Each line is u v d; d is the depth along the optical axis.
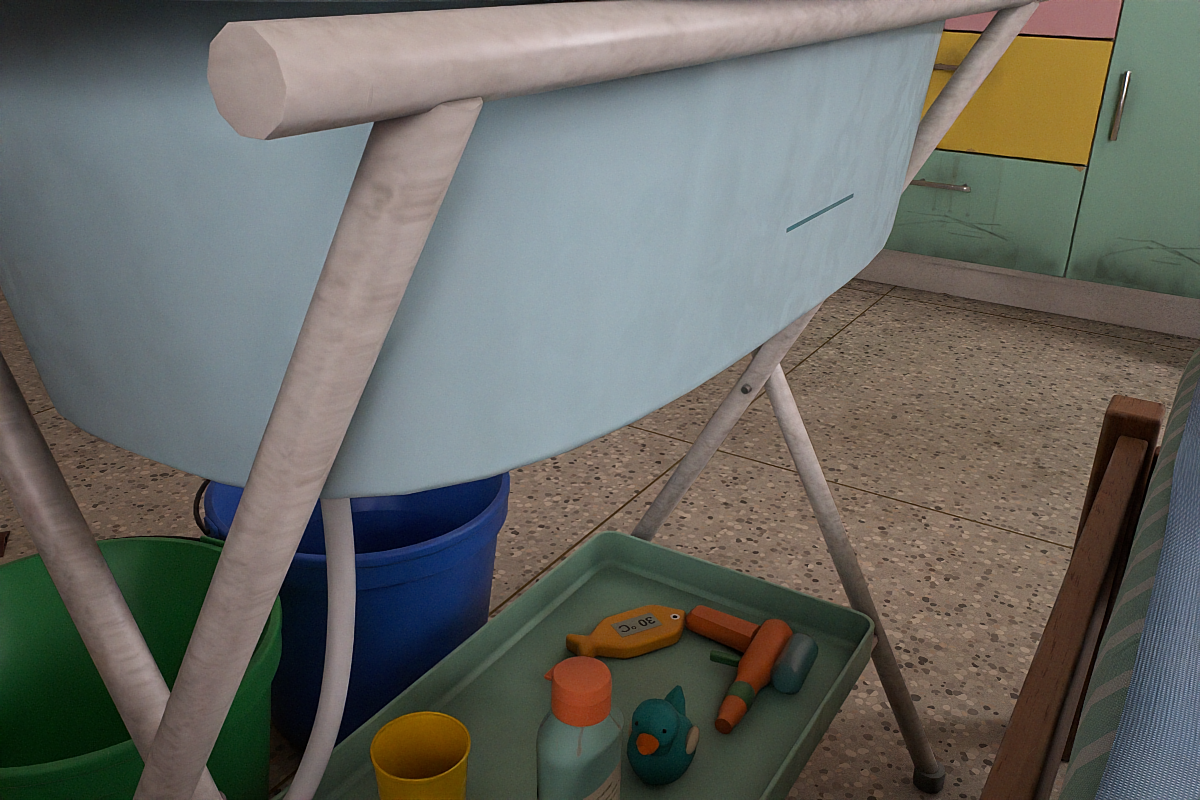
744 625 0.991
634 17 0.298
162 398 0.386
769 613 1.042
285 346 0.355
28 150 0.349
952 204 2.446
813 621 1.019
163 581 0.964
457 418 0.389
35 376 1.968
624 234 0.406
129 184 0.333
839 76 0.527
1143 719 0.408
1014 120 2.318
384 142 0.248
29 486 0.455
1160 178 2.210
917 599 1.367
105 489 1.581
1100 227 2.299
